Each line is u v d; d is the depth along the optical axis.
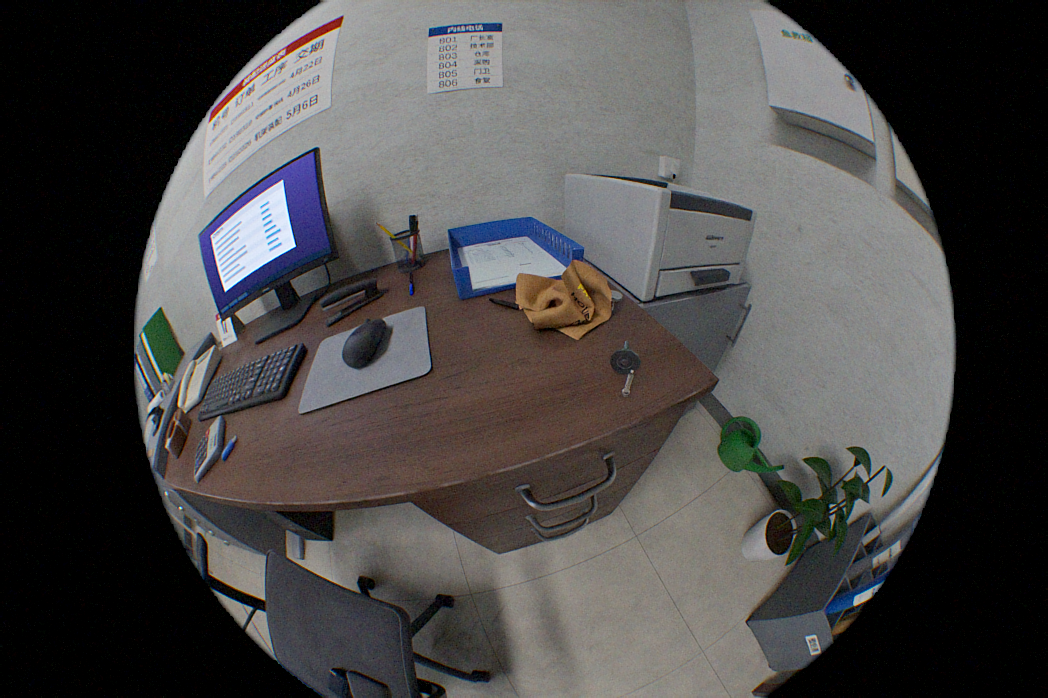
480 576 0.611
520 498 0.335
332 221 0.512
